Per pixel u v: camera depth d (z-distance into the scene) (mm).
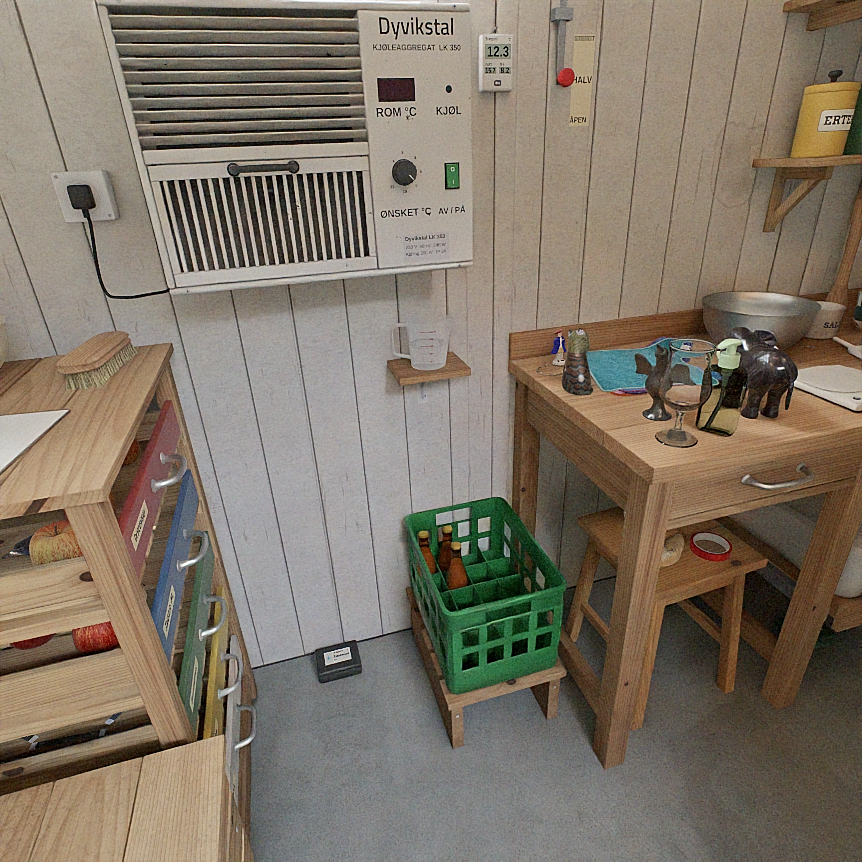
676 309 1503
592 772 1300
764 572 1456
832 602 1325
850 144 1325
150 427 1111
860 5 1155
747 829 1178
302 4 826
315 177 929
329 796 1277
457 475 1528
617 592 1111
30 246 1031
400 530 1552
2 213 999
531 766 1319
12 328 1079
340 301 1236
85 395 863
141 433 1111
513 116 1176
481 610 1185
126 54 806
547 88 1176
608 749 1270
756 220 1457
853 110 1242
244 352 1225
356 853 1169
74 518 620
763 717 1407
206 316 1170
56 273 1061
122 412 794
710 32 1219
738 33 1238
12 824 689
